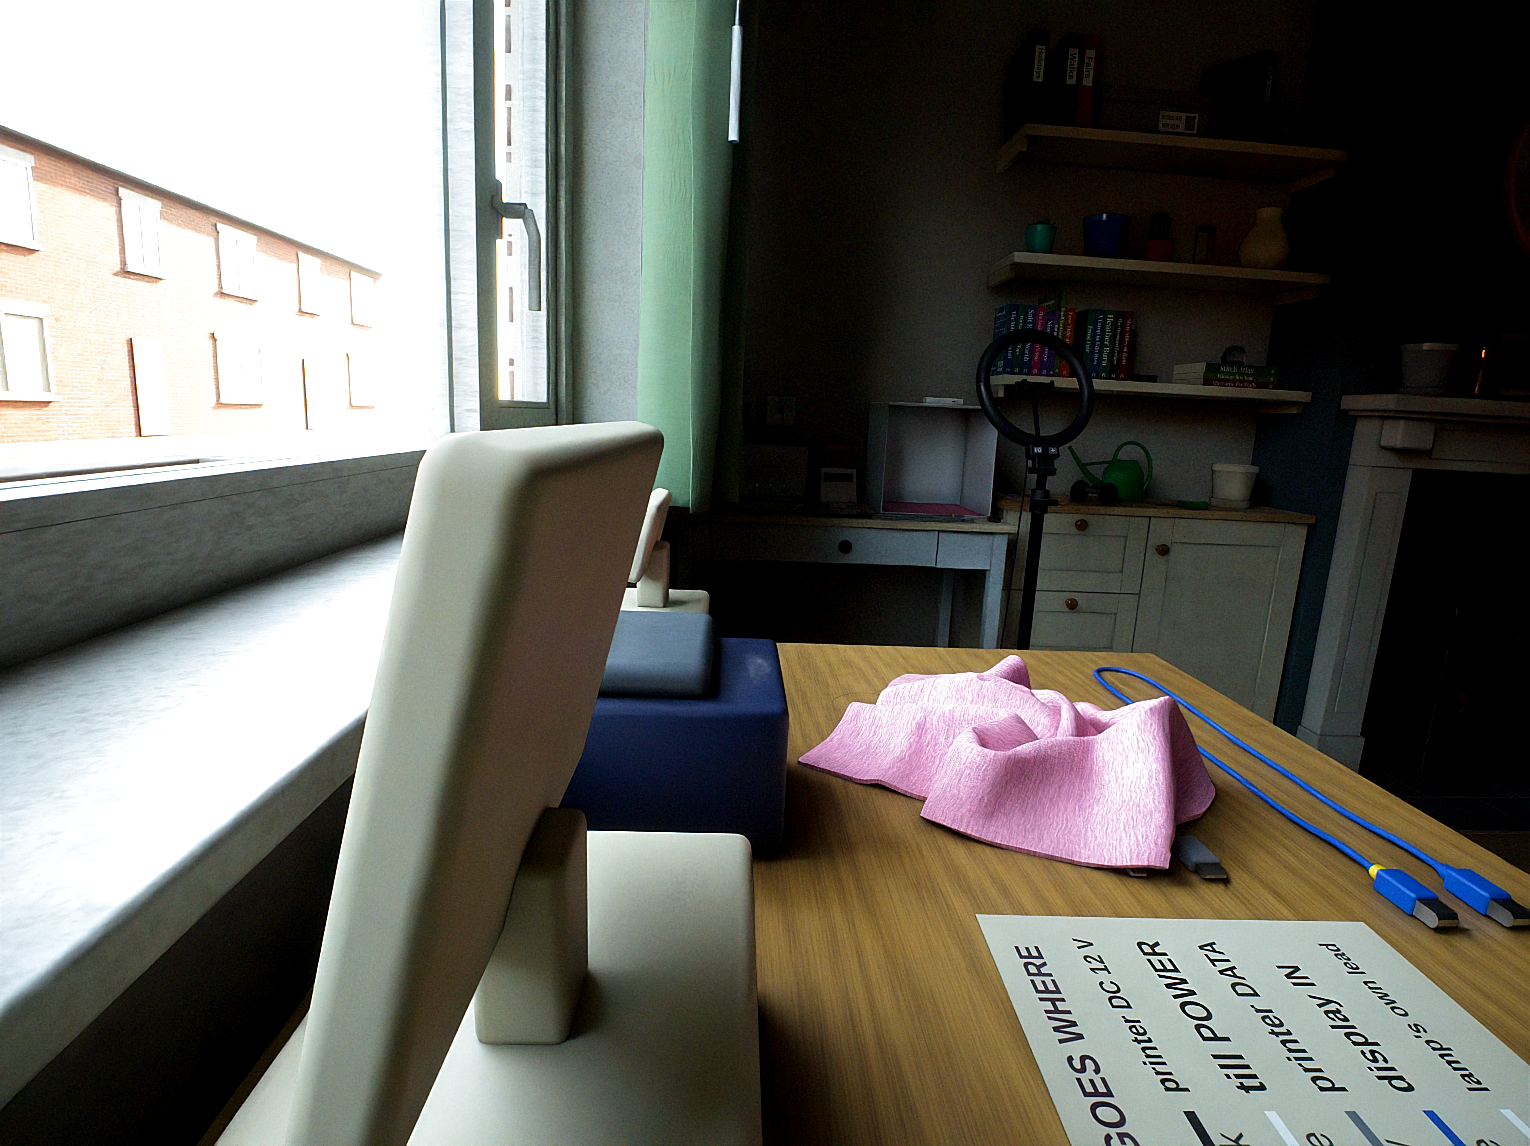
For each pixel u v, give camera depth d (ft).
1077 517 7.361
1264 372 7.614
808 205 7.775
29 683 1.019
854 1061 0.939
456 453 0.316
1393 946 1.188
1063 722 1.690
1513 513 7.468
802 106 7.591
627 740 1.294
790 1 7.400
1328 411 7.364
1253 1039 0.991
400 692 0.332
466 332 3.048
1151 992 1.071
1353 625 7.371
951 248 7.916
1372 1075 0.936
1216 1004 1.052
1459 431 7.043
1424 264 6.624
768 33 7.448
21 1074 0.490
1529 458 7.123
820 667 2.432
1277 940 1.192
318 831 1.125
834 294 7.955
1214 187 7.906
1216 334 8.202
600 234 4.691
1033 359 7.511
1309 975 1.114
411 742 0.336
